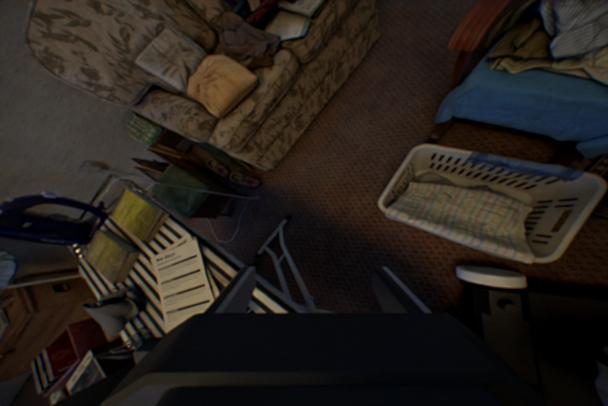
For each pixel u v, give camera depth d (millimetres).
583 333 617
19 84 962
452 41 537
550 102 632
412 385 50
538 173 695
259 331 64
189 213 1106
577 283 757
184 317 412
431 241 954
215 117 962
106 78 870
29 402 1840
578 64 569
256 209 1355
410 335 63
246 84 845
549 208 741
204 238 480
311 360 55
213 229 1457
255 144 1088
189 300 417
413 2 1239
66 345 585
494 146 939
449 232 724
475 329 711
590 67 563
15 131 1041
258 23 887
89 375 487
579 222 617
